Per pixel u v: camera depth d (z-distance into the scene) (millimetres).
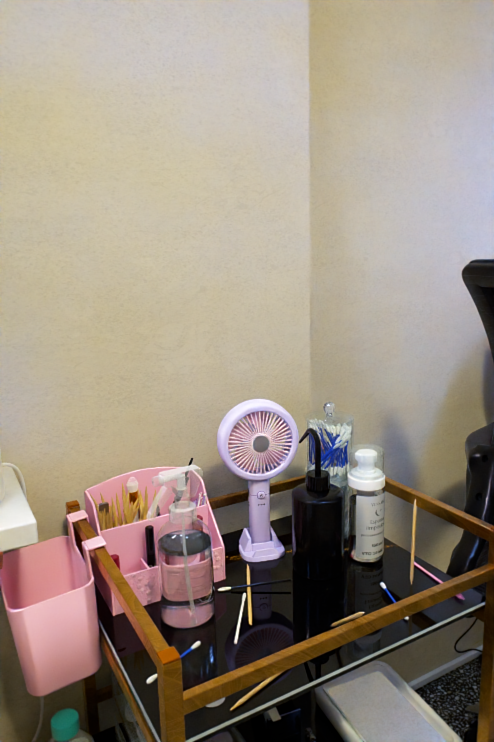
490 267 823
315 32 990
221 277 842
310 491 727
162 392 824
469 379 1333
